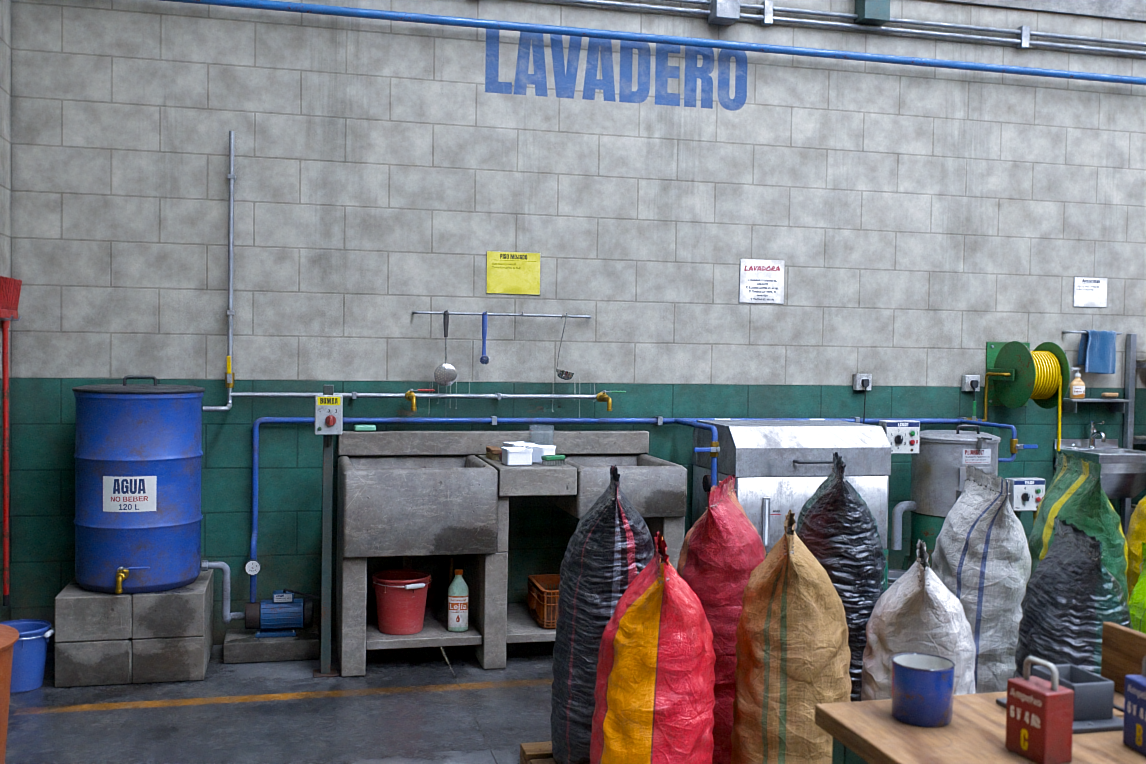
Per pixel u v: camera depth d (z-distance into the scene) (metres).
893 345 5.851
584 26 5.395
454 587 4.838
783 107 5.656
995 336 5.994
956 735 1.515
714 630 3.225
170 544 4.551
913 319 5.873
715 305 5.606
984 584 3.419
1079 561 3.021
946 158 5.886
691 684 2.689
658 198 5.515
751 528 3.330
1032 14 5.978
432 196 5.250
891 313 5.842
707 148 5.567
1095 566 2.938
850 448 5.108
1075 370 6.121
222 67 5.006
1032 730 1.423
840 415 5.793
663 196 5.521
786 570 2.761
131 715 4.115
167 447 4.527
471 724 4.082
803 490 5.060
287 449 5.132
